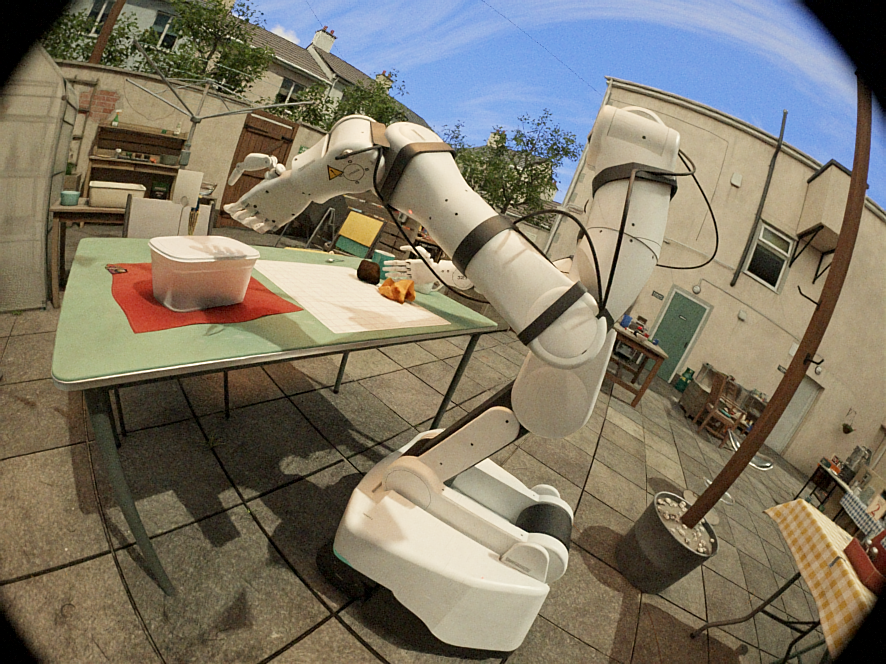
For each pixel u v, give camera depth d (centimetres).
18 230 75.5
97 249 48.5
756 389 511.7
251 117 357.4
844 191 259.3
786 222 432.6
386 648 63.0
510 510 82.1
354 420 152.9
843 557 33.5
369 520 63.4
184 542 65.3
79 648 22.5
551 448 195.7
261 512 88.0
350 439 139.4
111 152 226.4
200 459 93.7
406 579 59.8
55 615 24.0
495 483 82.4
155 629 40.0
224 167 372.1
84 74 139.3
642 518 115.7
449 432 71.5
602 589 99.8
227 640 48.0
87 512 52.4
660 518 102.4
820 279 398.3
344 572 69.7
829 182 279.3
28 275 111.8
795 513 64.6
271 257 91.4
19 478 41.4
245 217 42.7
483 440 66.8
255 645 50.4
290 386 156.3
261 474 101.7
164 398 108.2
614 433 255.2
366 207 371.0
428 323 86.2
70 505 49.8
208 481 87.9
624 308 31.3
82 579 37.0
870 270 297.4
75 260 40.2
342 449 131.6
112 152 227.6
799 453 450.0
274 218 42.5
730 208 513.4
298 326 55.8
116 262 47.6
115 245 54.5
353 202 382.8
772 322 490.3
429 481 71.0
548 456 185.6
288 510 93.6
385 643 64.3
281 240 477.1
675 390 599.1
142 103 225.1
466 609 58.1
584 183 707.0
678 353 635.1
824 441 405.6
